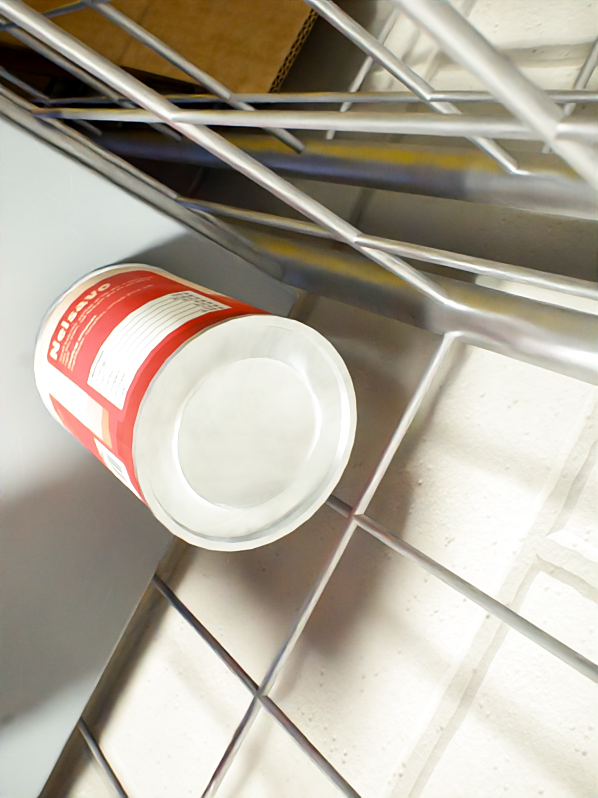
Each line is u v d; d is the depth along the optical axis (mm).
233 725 402
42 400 366
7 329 353
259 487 299
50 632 395
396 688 343
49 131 361
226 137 535
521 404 353
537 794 285
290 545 422
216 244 389
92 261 363
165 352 276
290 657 393
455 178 362
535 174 326
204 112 246
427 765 320
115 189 360
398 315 363
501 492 343
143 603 494
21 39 520
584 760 278
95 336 316
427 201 447
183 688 439
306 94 373
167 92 774
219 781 339
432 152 379
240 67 532
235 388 285
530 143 408
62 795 480
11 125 334
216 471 289
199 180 655
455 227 424
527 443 343
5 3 235
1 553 375
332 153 436
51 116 366
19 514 374
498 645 318
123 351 295
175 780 417
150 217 370
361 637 367
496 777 298
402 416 340
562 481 325
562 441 332
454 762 312
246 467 295
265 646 407
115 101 557
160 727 440
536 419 344
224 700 413
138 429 269
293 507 308
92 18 625
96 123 886
